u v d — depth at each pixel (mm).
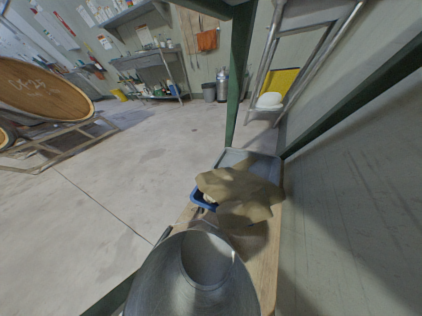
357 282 151
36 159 1197
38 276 455
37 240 563
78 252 501
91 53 2165
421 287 109
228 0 137
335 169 262
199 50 1409
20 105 779
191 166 824
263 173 456
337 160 268
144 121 1663
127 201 668
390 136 187
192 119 1492
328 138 332
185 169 808
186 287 235
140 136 1302
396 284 123
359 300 143
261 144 915
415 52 149
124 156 1032
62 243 538
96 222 595
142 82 2370
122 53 1918
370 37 347
